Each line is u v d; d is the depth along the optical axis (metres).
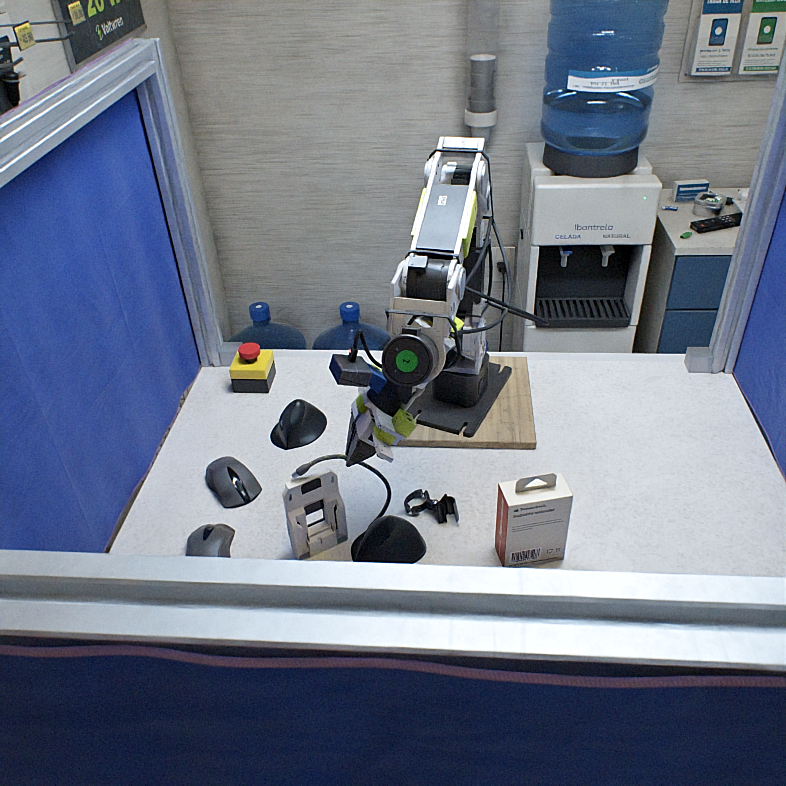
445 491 1.158
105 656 0.268
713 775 0.284
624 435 1.249
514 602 0.277
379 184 2.267
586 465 1.194
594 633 0.262
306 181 2.275
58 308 0.951
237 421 1.320
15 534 0.867
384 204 2.305
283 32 2.026
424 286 0.919
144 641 0.268
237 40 2.045
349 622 0.269
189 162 2.175
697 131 2.119
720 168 2.178
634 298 2.002
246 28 2.025
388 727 0.282
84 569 0.294
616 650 0.256
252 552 1.072
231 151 2.233
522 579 0.282
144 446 1.208
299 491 1.003
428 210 0.982
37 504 0.906
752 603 0.270
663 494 1.135
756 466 1.177
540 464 1.200
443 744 0.283
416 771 0.300
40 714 0.293
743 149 2.141
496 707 0.263
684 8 1.935
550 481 0.974
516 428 1.250
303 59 2.065
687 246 1.897
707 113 2.088
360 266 2.438
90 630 0.271
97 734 0.299
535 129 2.142
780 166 1.149
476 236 1.113
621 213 1.859
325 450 1.247
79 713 0.290
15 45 0.999
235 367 1.361
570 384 1.371
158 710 0.289
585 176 1.856
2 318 0.830
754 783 0.287
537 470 1.188
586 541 1.065
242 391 1.385
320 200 2.309
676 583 0.278
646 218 1.863
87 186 1.019
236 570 0.291
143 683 0.278
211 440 1.280
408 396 0.944
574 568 1.027
